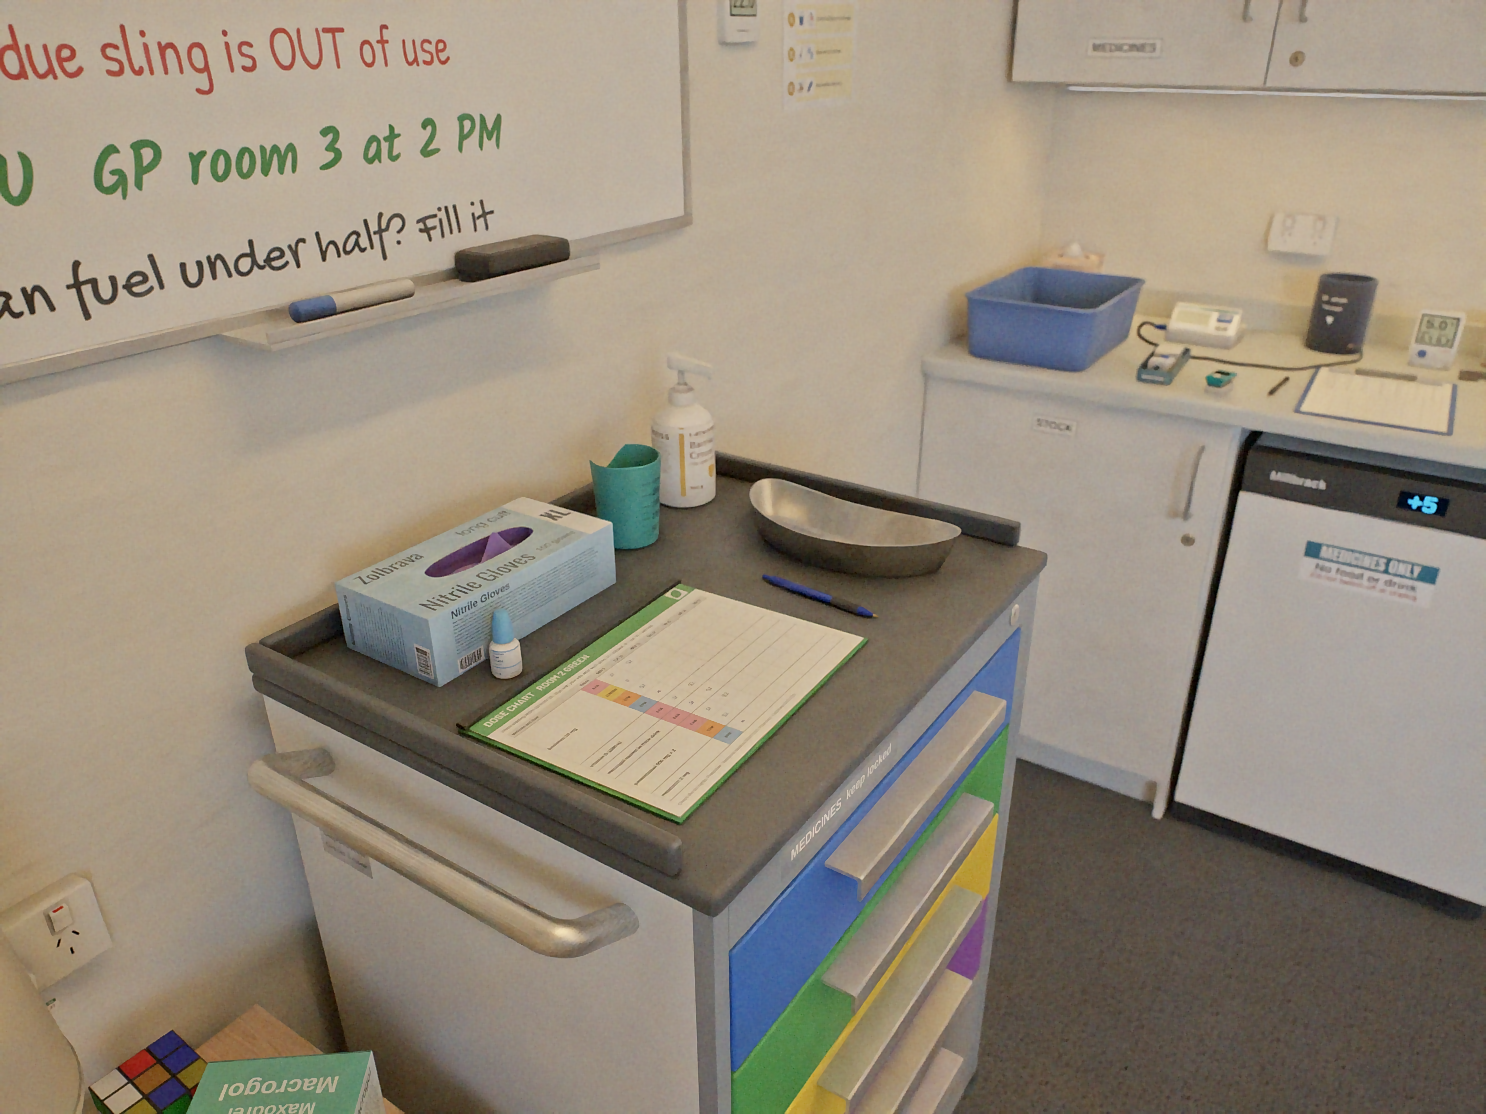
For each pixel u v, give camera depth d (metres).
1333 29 1.788
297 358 0.978
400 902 0.975
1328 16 1.785
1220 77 1.903
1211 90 1.971
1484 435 1.698
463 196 1.075
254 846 1.070
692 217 1.383
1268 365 2.029
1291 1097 1.664
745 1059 0.833
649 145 1.287
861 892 0.852
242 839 1.056
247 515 0.975
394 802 0.912
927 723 0.996
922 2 1.777
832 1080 0.975
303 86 0.908
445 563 1.022
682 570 1.140
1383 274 2.152
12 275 0.762
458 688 0.938
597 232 1.248
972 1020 1.435
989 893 1.351
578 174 1.200
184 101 0.830
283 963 1.138
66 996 0.942
